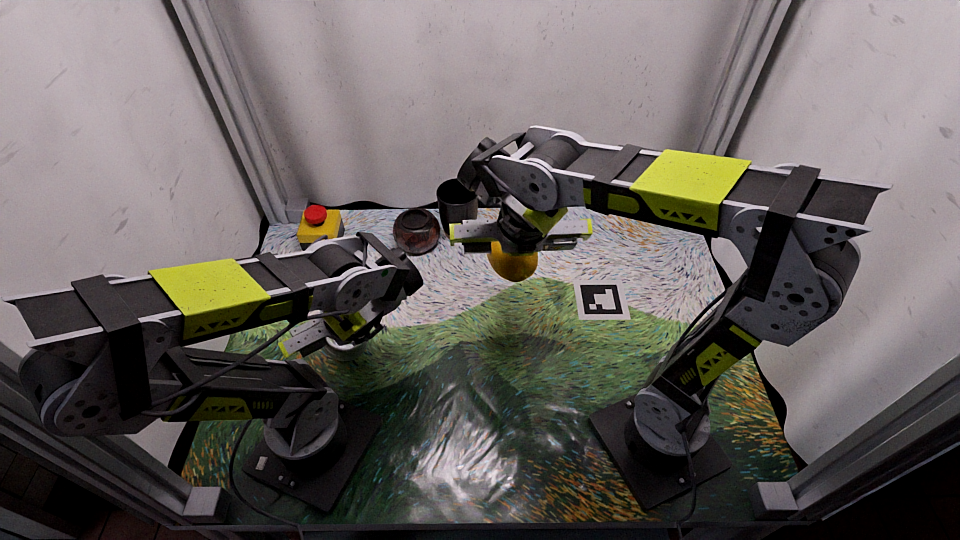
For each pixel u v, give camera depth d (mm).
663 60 820
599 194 465
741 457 718
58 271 533
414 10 776
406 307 893
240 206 922
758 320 445
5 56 465
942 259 500
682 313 876
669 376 566
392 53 814
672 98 868
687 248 972
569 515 673
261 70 843
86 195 561
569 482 700
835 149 662
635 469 694
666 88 855
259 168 923
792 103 716
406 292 638
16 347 486
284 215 1011
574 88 867
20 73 479
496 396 783
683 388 563
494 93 867
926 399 457
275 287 485
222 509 668
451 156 986
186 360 485
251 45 811
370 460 723
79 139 547
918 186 522
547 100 876
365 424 741
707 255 960
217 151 845
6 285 478
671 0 752
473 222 682
